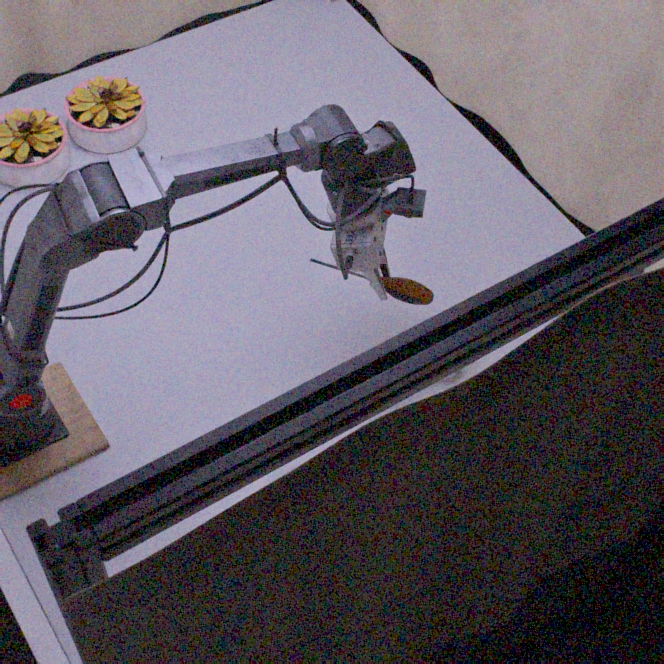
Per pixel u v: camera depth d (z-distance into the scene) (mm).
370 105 1790
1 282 1257
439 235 1623
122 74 1801
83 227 1079
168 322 1497
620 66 1424
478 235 1628
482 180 1699
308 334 1498
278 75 1822
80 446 1360
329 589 804
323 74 1830
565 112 1570
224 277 1551
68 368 1441
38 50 1752
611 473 1093
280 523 641
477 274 1581
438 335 666
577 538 1235
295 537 675
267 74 1822
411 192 1252
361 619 907
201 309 1514
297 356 1474
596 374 797
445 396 639
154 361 1456
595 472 1035
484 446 758
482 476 813
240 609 710
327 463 621
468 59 1721
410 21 1823
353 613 886
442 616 1108
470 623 1217
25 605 1244
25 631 1226
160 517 595
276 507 619
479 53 1698
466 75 1747
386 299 1405
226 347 1477
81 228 1080
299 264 1573
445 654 2080
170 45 1853
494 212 1658
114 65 1814
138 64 1819
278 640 813
